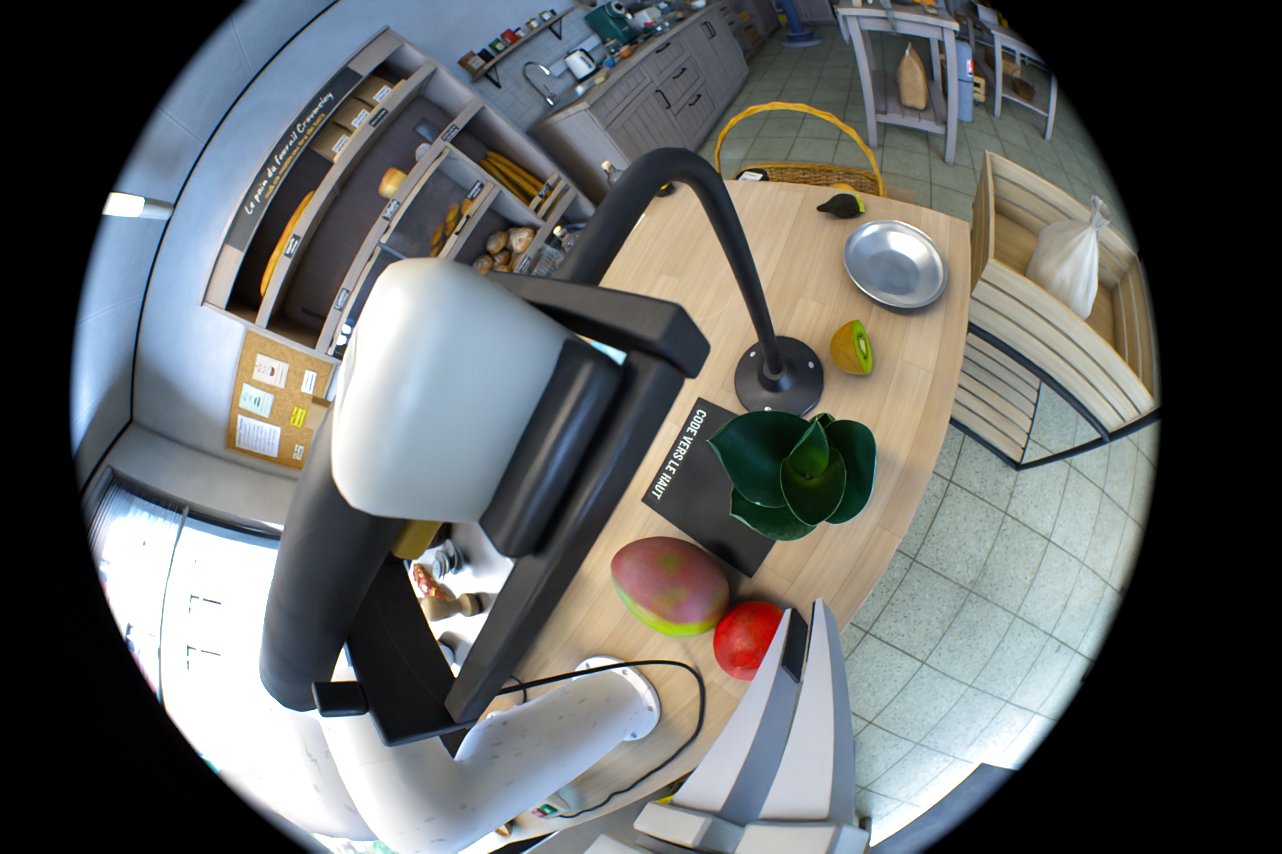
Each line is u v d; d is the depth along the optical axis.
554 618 0.361
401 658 0.072
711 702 0.222
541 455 0.054
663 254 0.445
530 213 1.464
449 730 0.057
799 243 0.322
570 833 0.371
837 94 1.257
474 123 1.175
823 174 0.565
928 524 0.672
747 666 0.168
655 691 0.256
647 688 0.255
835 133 1.226
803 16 1.510
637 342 0.060
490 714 0.281
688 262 0.413
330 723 0.075
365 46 0.461
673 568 0.219
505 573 0.302
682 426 0.347
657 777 0.201
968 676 0.322
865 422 0.237
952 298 0.197
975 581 0.478
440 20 0.720
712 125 1.836
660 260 0.444
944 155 0.743
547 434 0.054
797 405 0.272
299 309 1.050
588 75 1.325
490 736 0.144
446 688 0.072
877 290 0.251
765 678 0.078
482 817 0.068
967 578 0.505
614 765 0.232
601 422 0.061
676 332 0.056
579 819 0.199
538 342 0.054
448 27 0.783
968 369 0.628
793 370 0.274
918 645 0.527
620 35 1.244
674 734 0.223
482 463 0.054
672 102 1.438
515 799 0.095
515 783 0.108
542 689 0.330
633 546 0.245
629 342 0.064
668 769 0.202
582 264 0.084
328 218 0.983
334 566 0.050
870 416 0.235
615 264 0.500
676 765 0.201
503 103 1.305
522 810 0.093
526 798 0.101
